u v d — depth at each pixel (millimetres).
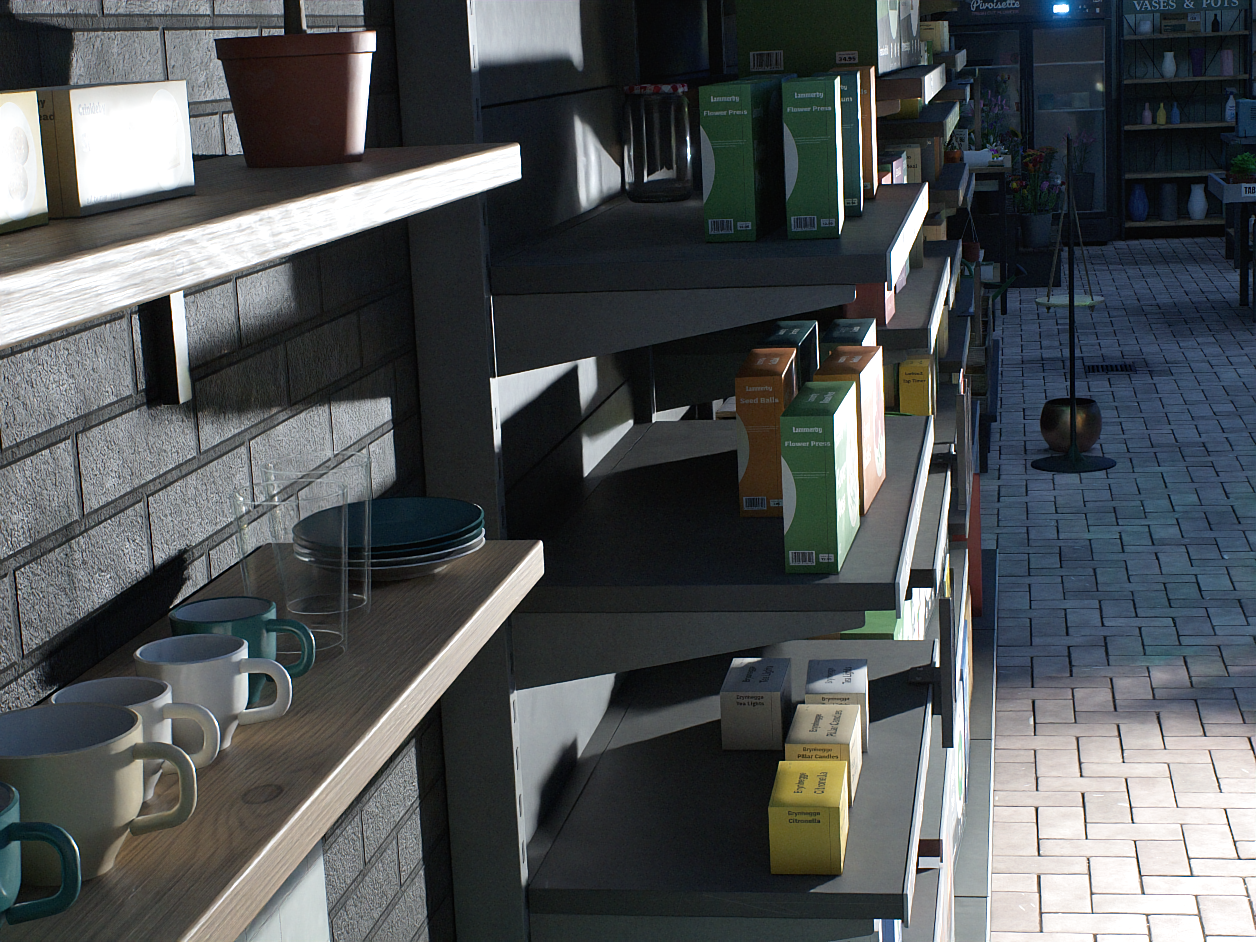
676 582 2224
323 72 1434
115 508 1461
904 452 2839
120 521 1469
